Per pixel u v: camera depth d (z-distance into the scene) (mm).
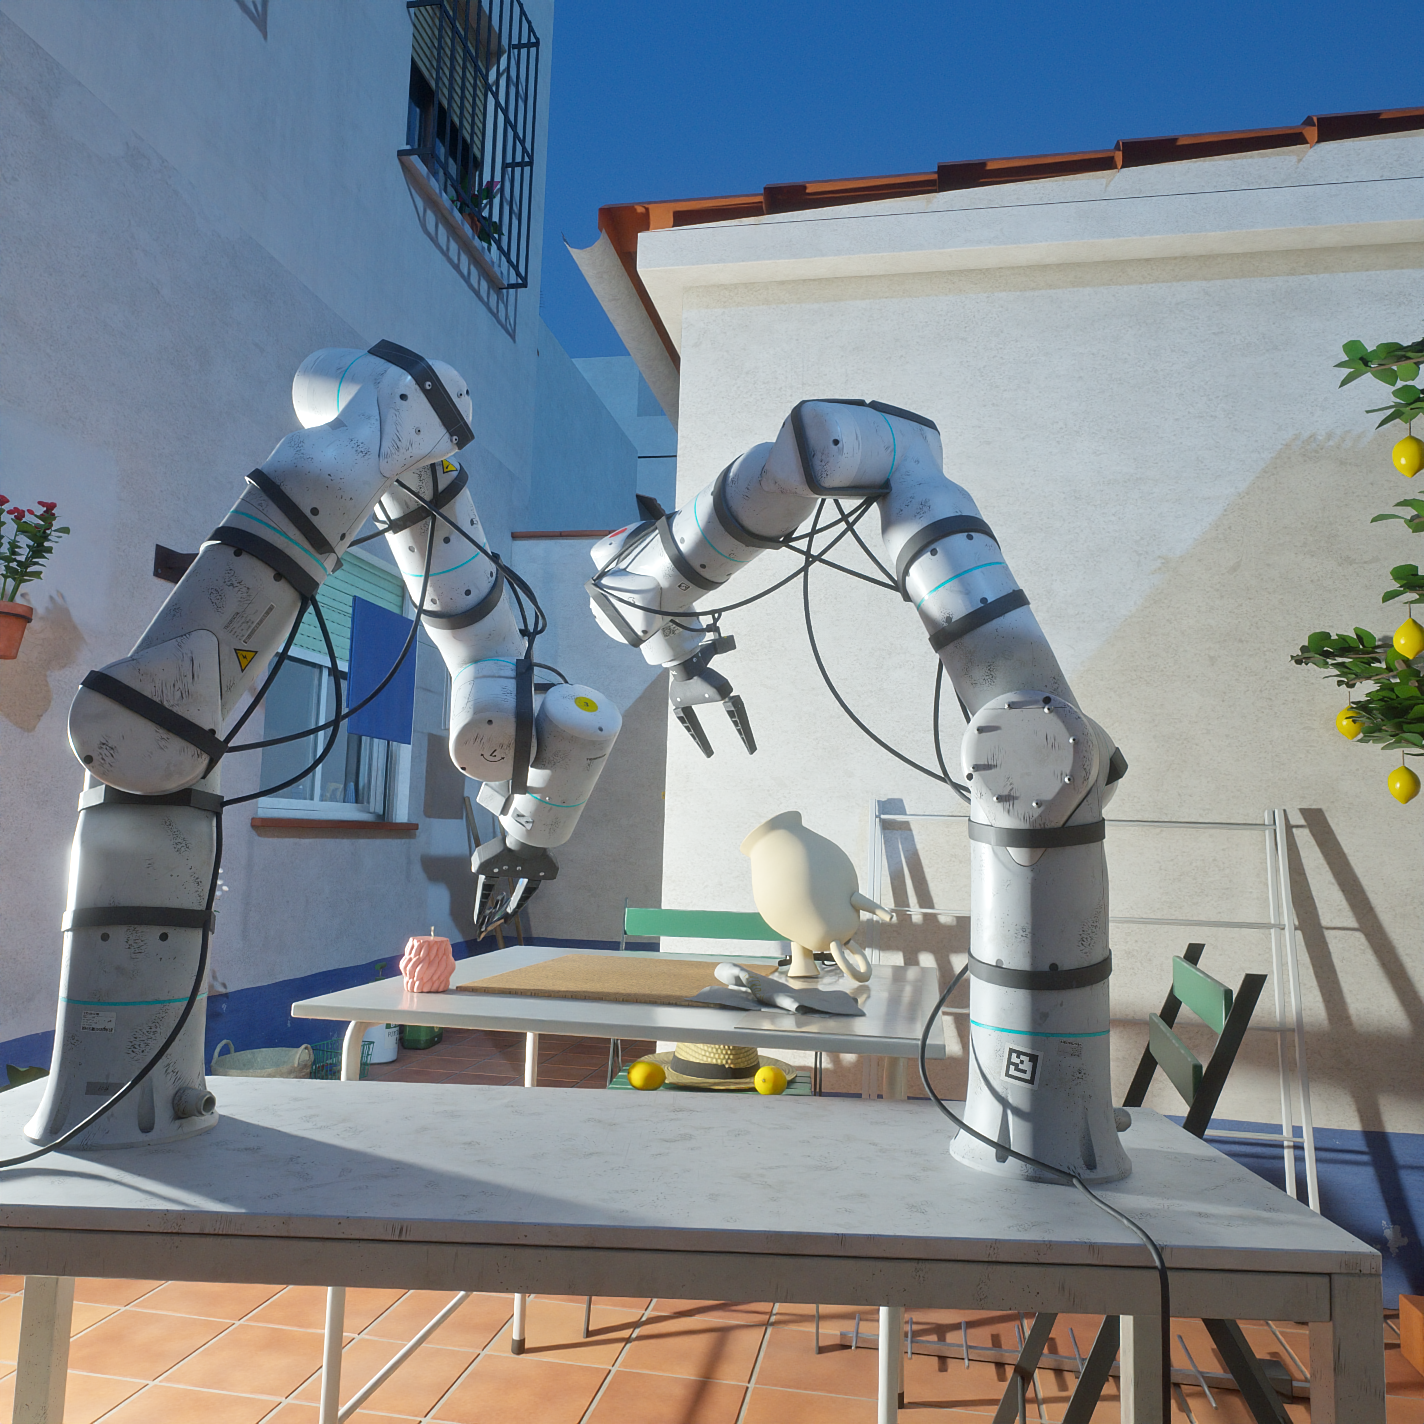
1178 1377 2009
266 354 4047
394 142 4998
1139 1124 1175
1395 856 2470
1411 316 2587
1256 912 2510
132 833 1026
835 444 1161
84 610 3184
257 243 3985
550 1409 1857
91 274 3196
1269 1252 818
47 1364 1199
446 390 1102
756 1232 822
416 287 5229
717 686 1658
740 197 2766
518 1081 4262
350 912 4686
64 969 1019
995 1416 1762
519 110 6515
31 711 2999
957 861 2640
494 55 6323
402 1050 4780
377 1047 4482
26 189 2963
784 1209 871
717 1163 988
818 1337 2097
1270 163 2585
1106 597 2643
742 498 1280
